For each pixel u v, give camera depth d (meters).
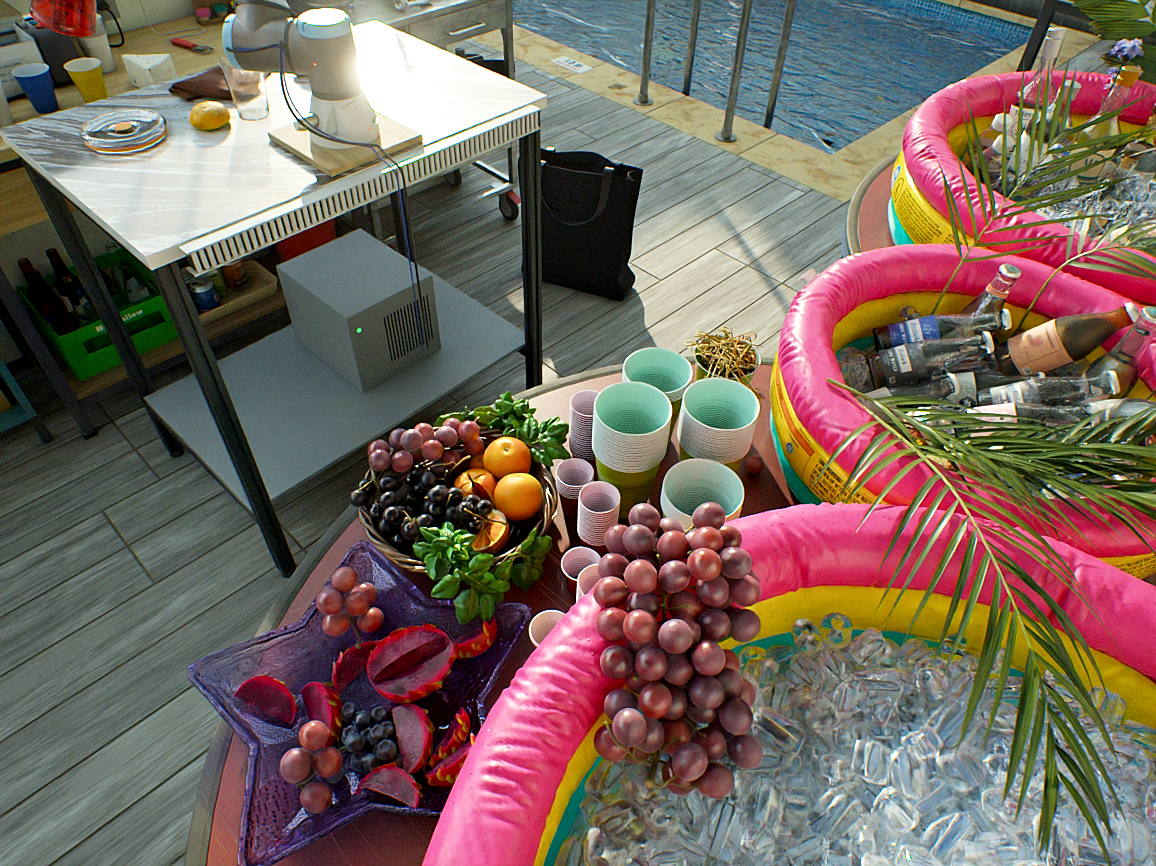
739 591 0.721
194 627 1.785
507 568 0.973
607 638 0.700
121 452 2.148
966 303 1.260
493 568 0.978
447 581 0.919
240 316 2.350
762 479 1.155
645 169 3.342
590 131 3.578
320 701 0.877
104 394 2.151
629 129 3.603
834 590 0.848
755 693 0.742
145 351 2.220
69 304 2.238
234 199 1.351
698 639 0.699
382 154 1.465
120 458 2.133
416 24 2.309
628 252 2.644
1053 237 1.162
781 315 2.656
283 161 1.449
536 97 1.673
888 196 1.746
